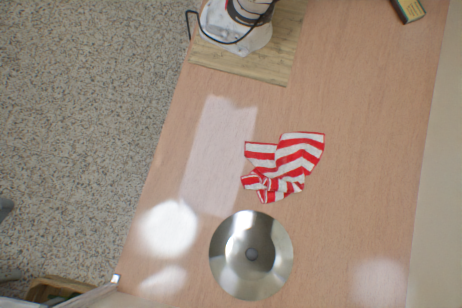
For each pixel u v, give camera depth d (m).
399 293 0.982
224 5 1.045
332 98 1.105
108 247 1.753
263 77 1.104
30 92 1.921
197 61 1.110
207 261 0.984
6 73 1.941
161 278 0.971
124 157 1.856
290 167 1.043
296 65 1.127
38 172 1.827
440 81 1.097
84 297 0.744
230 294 0.960
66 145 1.862
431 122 1.080
